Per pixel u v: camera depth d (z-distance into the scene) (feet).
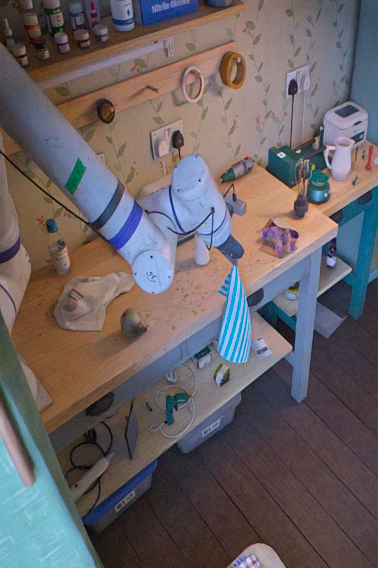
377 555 6.884
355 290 9.199
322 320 9.451
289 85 7.335
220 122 6.828
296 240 6.116
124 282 5.639
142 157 6.239
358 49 7.890
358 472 7.620
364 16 7.588
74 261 5.870
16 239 4.274
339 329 9.354
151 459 6.848
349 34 7.777
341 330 9.341
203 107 6.526
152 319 5.364
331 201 7.055
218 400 7.432
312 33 7.242
